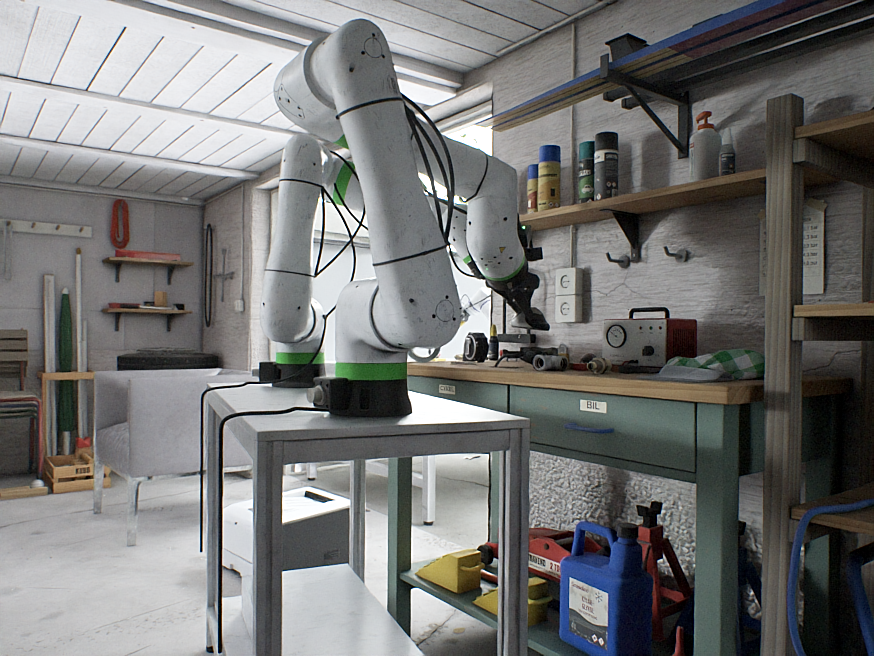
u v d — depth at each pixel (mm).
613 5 1998
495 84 2418
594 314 2050
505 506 1197
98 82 2672
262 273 4344
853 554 1149
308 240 1689
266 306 1663
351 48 1003
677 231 1823
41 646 1973
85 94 2758
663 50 1507
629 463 1362
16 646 1969
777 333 1157
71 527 3184
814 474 1469
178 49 2356
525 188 2294
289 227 1666
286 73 1139
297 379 1824
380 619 1602
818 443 1417
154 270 4853
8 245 4318
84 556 2775
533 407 1574
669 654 1519
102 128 3283
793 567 1090
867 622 1103
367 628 1552
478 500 3800
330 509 2626
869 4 1293
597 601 1484
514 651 1189
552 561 1905
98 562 2706
